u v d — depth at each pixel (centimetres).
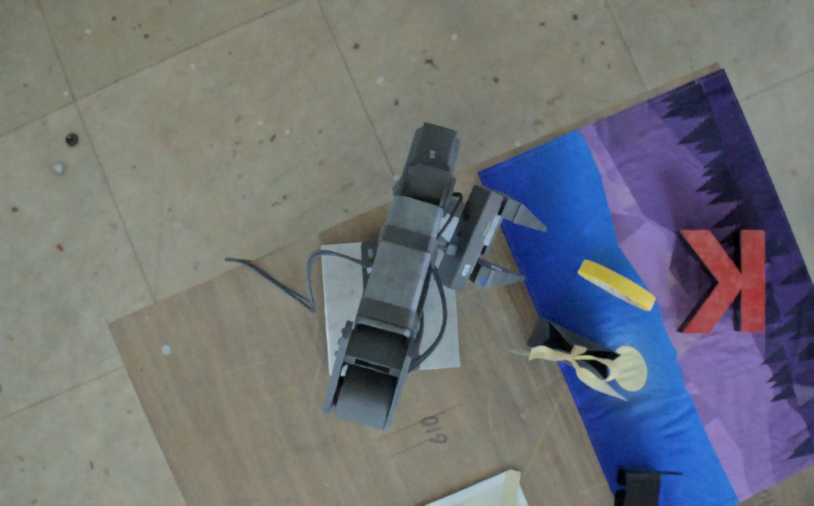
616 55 235.8
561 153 155.2
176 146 235.9
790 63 235.5
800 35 235.6
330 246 154.4
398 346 114.3
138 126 236.0
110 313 235.3
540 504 154.4
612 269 154.9
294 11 236.3
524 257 155.0
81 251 235.6
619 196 155.1
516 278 140.5
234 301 155.2
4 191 235.9
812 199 234.9
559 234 155.0
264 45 236.2
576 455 154.5
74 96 236.2
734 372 154.5
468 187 155.3
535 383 154.7
